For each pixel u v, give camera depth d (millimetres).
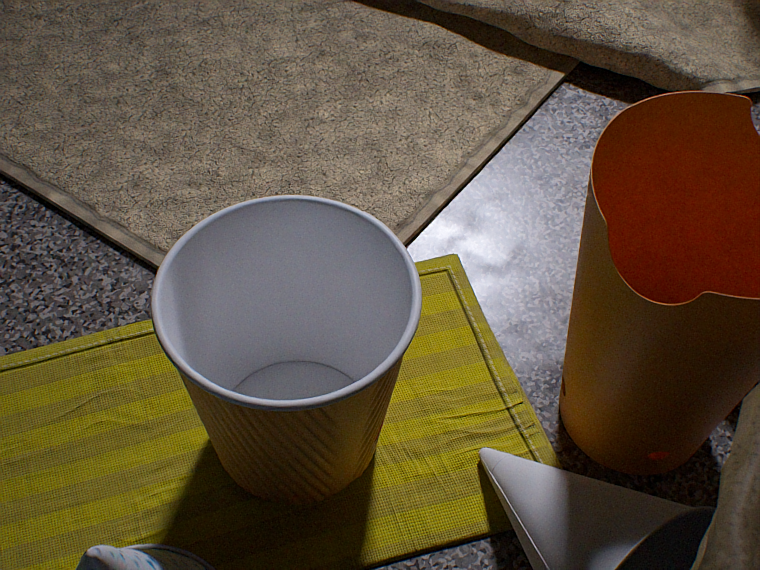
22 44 553
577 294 362
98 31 563
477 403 427
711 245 394
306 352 428
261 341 417
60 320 451
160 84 535
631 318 327
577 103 545
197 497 399
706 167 372
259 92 535
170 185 496
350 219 367
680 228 394
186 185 496
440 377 435
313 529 393
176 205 488
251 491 396
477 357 441
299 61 547
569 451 419
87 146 510
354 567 385
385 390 348
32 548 385
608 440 396
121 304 457
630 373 351
